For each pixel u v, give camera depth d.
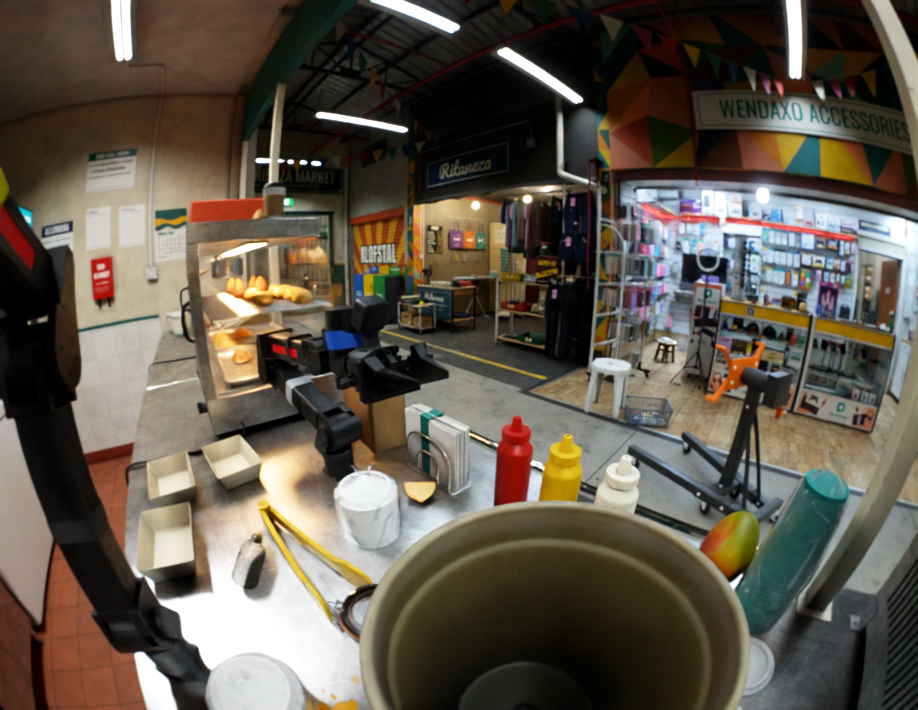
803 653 0.166
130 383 1.878
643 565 0.236
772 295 4.037
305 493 0.582
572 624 0.267
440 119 5.368
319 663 0.267
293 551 0.439
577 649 0.258
